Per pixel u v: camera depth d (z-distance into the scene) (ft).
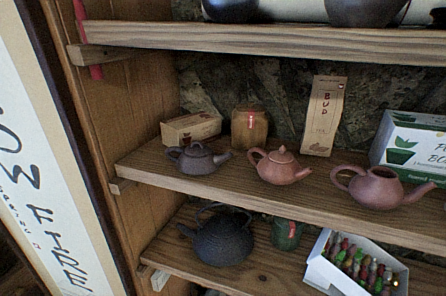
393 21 1.259
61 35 1.146
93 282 2.504
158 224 2.377
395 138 1.404
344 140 1.938
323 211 1.262
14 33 1.174
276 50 0.943
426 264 2.158
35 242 2.469
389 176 1.302
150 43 1.100
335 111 1.591
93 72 1.282
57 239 2.253
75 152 1.419
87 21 1.151
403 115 1.528
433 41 0.780
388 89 1.644
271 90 1.919
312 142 1.713
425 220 1.221
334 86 1.586
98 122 1.448
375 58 0.851
